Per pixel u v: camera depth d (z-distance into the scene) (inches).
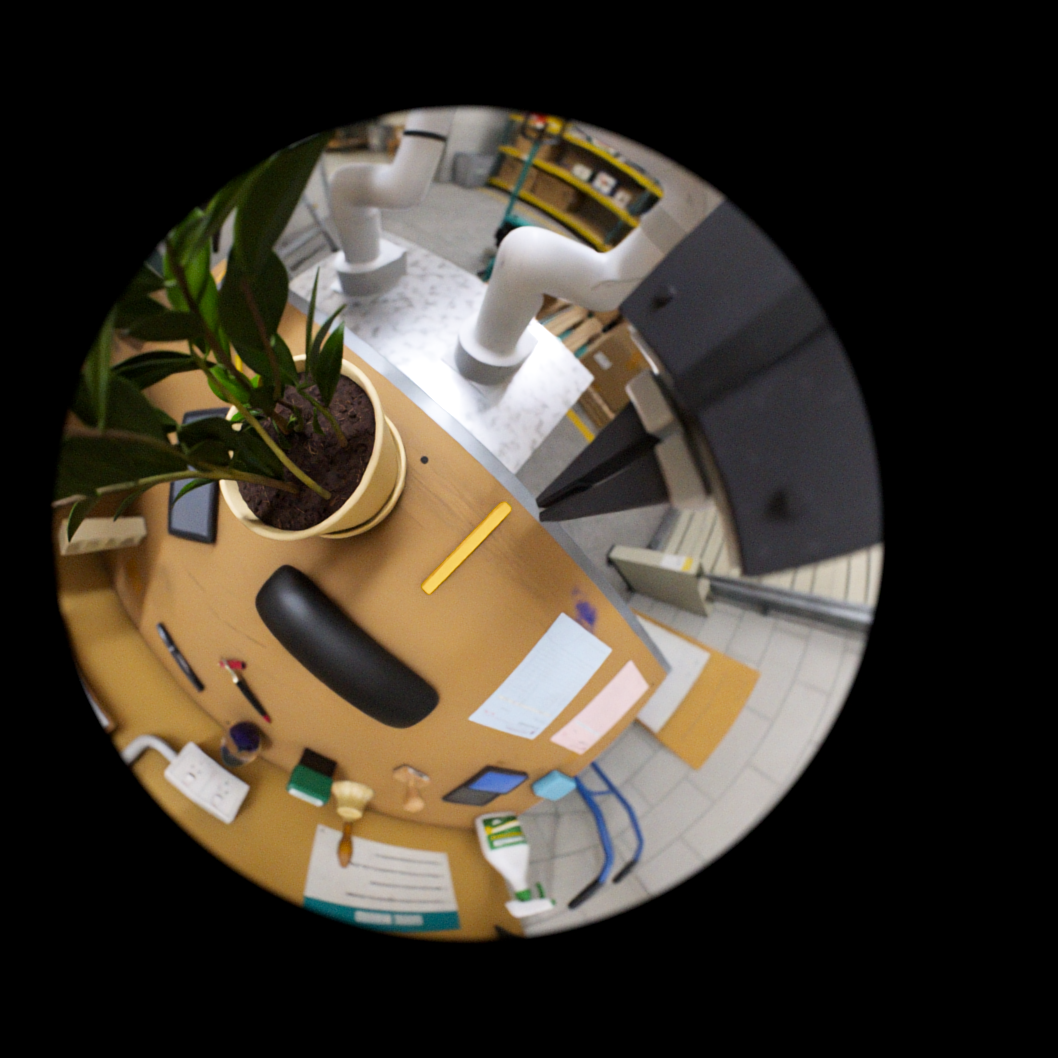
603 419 48.21
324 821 6.73
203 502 7.33
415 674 9.71
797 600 15.00
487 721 11.18
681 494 1.99
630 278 5.38
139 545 6.23
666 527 55.35
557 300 43.00
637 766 23.59
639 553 45.07
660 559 38.93
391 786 10.16
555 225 49.21
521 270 6.59
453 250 42.59
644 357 30.07
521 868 6.15
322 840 5.18
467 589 10.62
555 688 11.97
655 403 2.14
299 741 8.91
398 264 12.04
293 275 33.84
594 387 44.63
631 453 2.92
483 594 10.78
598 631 12.37
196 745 4.81
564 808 21.01
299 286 12.16
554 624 11.58
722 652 26.25
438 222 40.55
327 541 9.30
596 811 11.15
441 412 10.04
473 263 44.04
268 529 4.79
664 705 27.47
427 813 10.80
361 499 5.41
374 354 9.25
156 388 5.83
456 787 11.12
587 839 14.11
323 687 9.33
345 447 5.34
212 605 7.90
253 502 4.94
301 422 4.41
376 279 12.15
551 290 7.47
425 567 10.20
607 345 33.68
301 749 8.92
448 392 15.61
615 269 5.69
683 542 47.95
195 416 6.79
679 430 2.20
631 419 2.62
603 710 13.16
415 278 14.41
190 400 6.93
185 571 7.42
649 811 14.59
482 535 10.12
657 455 2.27
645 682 13.93
